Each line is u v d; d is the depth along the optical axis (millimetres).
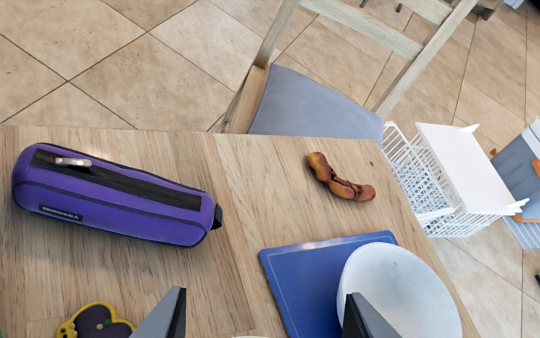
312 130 1083
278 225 589
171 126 1668
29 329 405
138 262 483
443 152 1837
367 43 2666
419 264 553
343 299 474
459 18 1159
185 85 1828
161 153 581
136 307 454
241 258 537
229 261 528
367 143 771
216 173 598
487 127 2650
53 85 1562
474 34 3447
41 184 433
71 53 1682
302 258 565
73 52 1689
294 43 2344
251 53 2139
